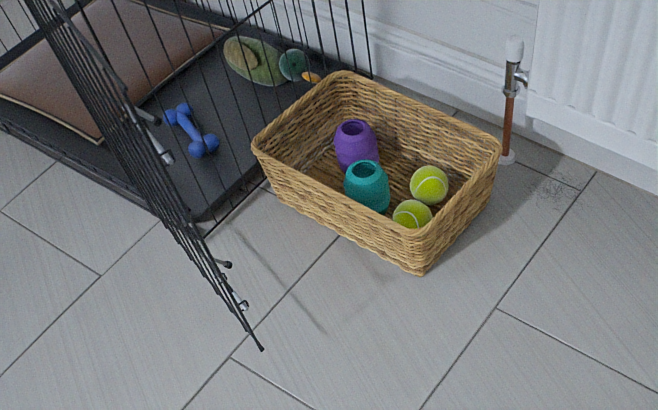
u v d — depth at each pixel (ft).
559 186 3.617
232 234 3.493
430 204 3.454
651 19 2.408
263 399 3.048
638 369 3.091
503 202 3.567
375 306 3.268
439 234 3.132
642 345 3.150
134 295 3.323
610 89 2.779
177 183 3.613
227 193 3.426
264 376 3.099
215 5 4.334
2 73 3.986
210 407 3.033
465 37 3.481
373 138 3.425
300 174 3.109
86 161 3.451
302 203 3.409
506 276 3.341
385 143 3.710
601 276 3.335
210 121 3.840
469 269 3.363
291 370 3.111
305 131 3.496
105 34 4.083
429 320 3.226
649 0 2.356
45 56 3.987
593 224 3.490
